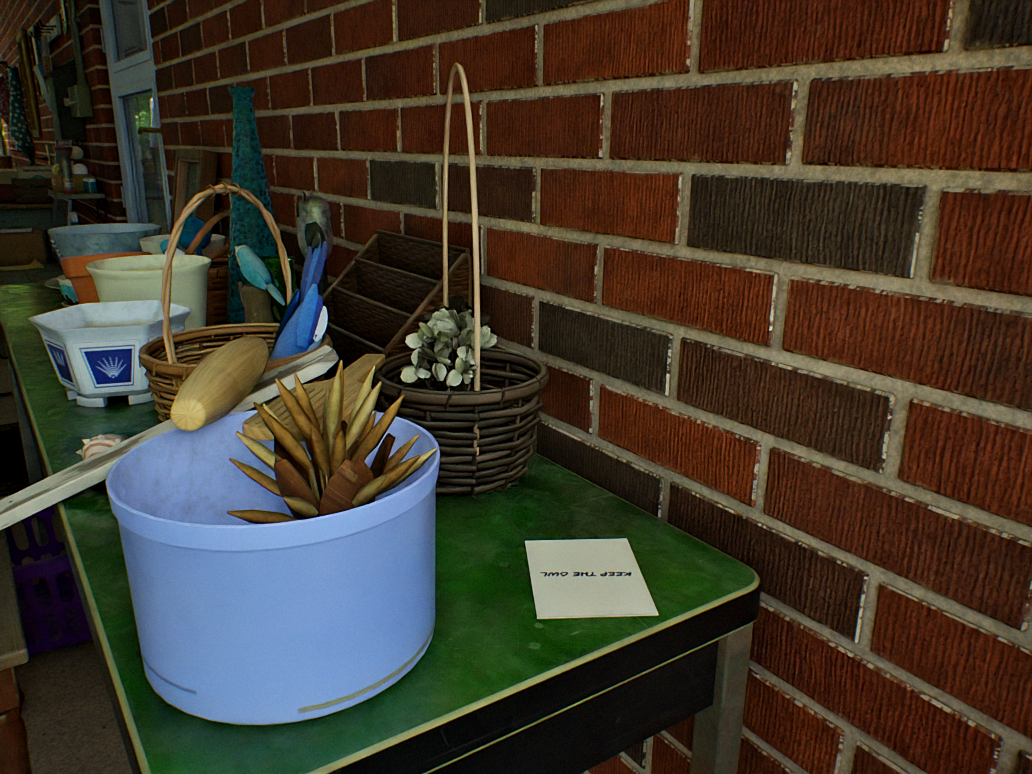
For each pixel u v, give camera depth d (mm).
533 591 630
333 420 483
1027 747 525
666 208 712
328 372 1098
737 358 672
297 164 1448
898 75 524
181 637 471
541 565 668
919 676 579
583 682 552
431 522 536
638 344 770
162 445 573
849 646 628
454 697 511
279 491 508
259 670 469
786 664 679
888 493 576
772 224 623
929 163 516
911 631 579
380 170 1173
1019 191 476
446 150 818
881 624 598
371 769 468
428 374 742
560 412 894
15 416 3284
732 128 640
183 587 458
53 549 2004
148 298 1205
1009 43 467
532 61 838
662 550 696
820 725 660
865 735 629
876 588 600
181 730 481
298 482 471
